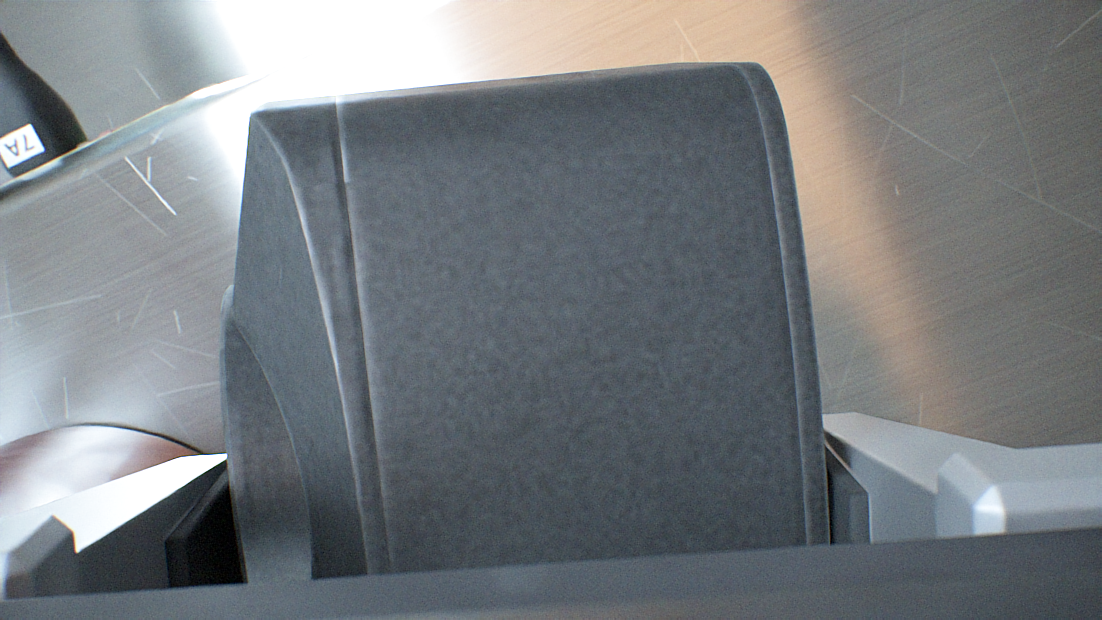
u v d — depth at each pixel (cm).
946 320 36.4
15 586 9.5
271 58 51.5
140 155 37.7
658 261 13.5
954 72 34.7
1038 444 37.0
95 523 12.1
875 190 35.7
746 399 13.6
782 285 13.7
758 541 13.9
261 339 14.4
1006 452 10.5
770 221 13.7
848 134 35.4
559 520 13.5
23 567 9.6
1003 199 35.4
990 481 9.7
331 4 50.8
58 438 38.6
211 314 38.7
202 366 39.1
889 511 12.5
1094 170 35.0
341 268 13.1
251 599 8.5
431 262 13.2
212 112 37.1
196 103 41.4
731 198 13.6
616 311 13.4
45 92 45.0
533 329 13.3
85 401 39.8
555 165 13.5
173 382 39.3
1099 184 35.1
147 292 38.7
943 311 36.3
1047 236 35.5
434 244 13.2
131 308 38.9
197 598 8.6
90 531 11.7
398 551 13.3
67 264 38.7
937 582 5.1
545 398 13.3
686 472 13.6
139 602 8.6
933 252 36.0
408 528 13.3
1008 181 35.3
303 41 51.2
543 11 35.5
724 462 13.7
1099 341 36.1
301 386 13.8
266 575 14.4
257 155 13.7
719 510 13.7
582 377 13.4
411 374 13.2
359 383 13.1
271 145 13.3
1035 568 8.2
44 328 39.3
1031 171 35.2
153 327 39.0
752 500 13.8
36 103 44.4
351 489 13.3
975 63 34.6
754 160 13.7
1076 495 9.6
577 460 13.4
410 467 13.2
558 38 35.6
